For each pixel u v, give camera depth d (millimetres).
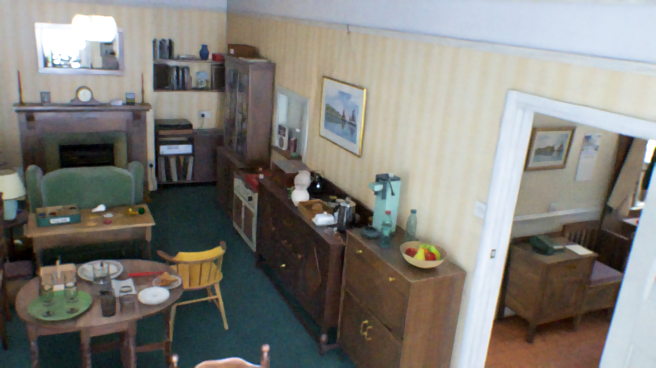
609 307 4808
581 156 4582
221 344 4087
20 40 6019
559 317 4485
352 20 4287
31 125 6256
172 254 5450
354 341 3749
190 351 3977
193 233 5975
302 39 5151
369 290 3517
